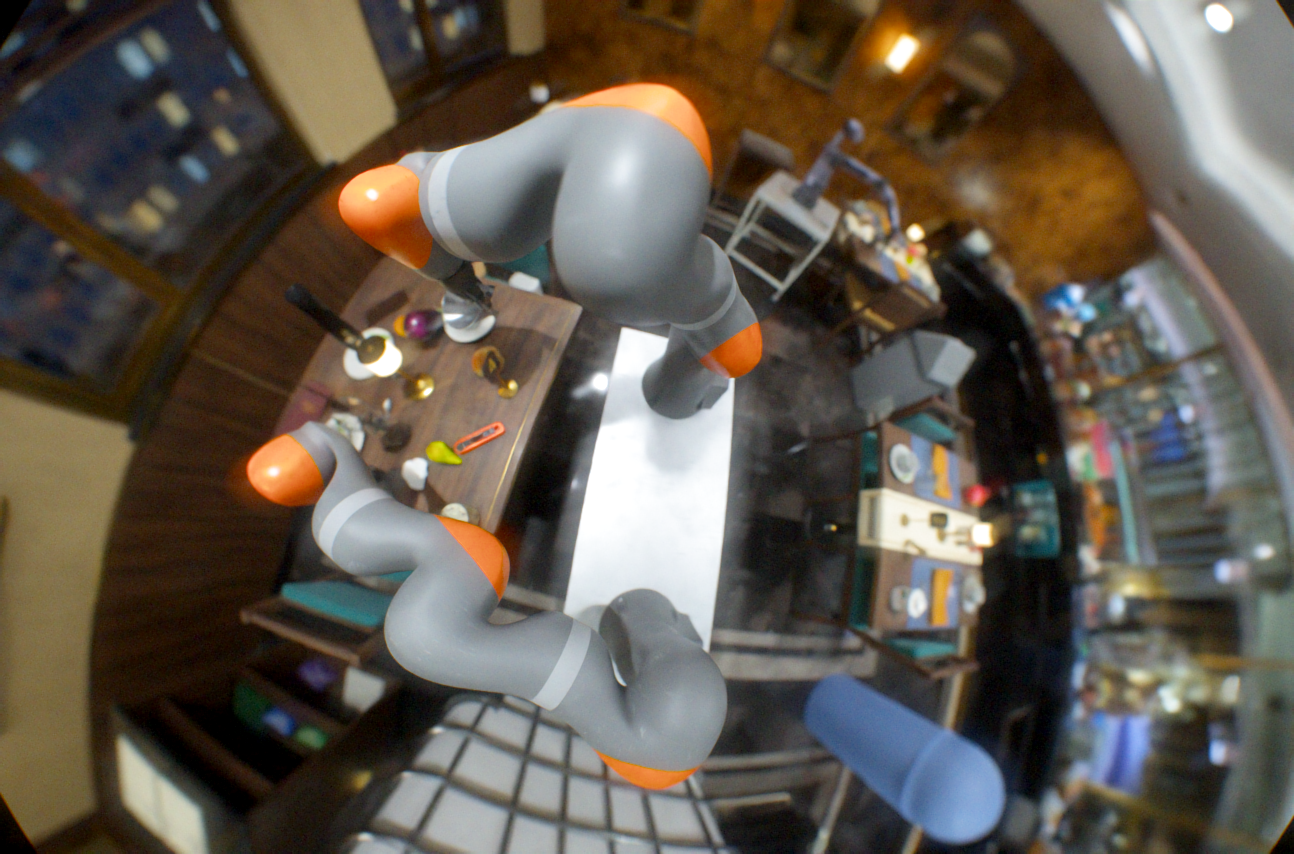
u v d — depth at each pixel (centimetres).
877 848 100.1
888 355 178.3
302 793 32.0
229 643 59.3
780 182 162.9
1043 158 100.5
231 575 65.5
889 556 91.4
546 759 71.4
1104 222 100.4
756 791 112.0
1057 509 134.7
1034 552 158.9
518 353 84.7
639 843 48.0
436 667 25.3
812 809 110.4
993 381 213.4
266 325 71.7
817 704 128.1
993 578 168.8
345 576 72.4
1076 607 100.9
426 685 102.0
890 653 86.8
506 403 79.6
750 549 156.9
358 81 61.2
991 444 205.3
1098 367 132.7
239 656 62.8
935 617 86.4
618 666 52.6
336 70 51.0
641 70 157.2
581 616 69.6
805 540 165.4
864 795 116.5
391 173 24.9
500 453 75.3
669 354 72.4
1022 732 92.8
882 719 95.6
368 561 30.8
